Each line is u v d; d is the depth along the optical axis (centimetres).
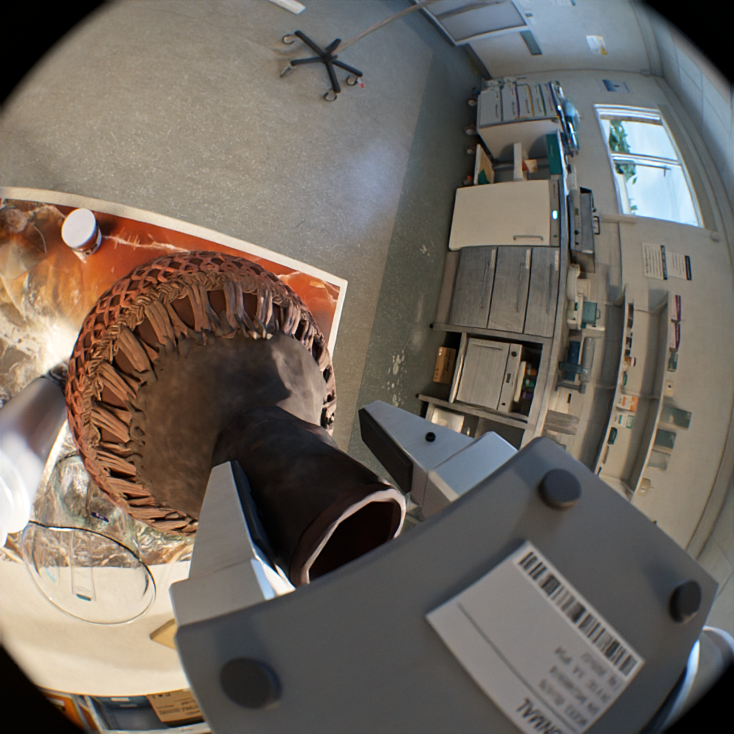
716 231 78.5
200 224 79.8
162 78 42.1
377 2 81.4
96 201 12.6
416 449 6.9
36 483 6.2
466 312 178.5
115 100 33.7
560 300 136.5
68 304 13.2
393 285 161.4
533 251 148.9
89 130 32.9
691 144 70.5
